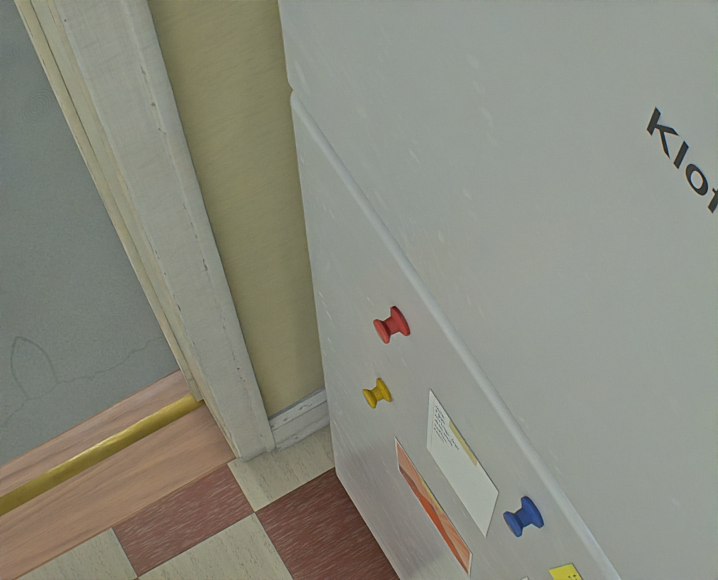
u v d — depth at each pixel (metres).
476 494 0.934
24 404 1.997
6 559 1.879
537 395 0.649
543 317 0.574
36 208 2.155
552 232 0.506
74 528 1.901
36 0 0.884
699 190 0.367
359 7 0.591
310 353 1.712
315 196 0.931
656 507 0.556
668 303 0.433
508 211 0.544
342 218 0.881
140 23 0.838
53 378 2.017
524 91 0.457
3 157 2.203
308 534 1.901
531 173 0.494
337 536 1.899
